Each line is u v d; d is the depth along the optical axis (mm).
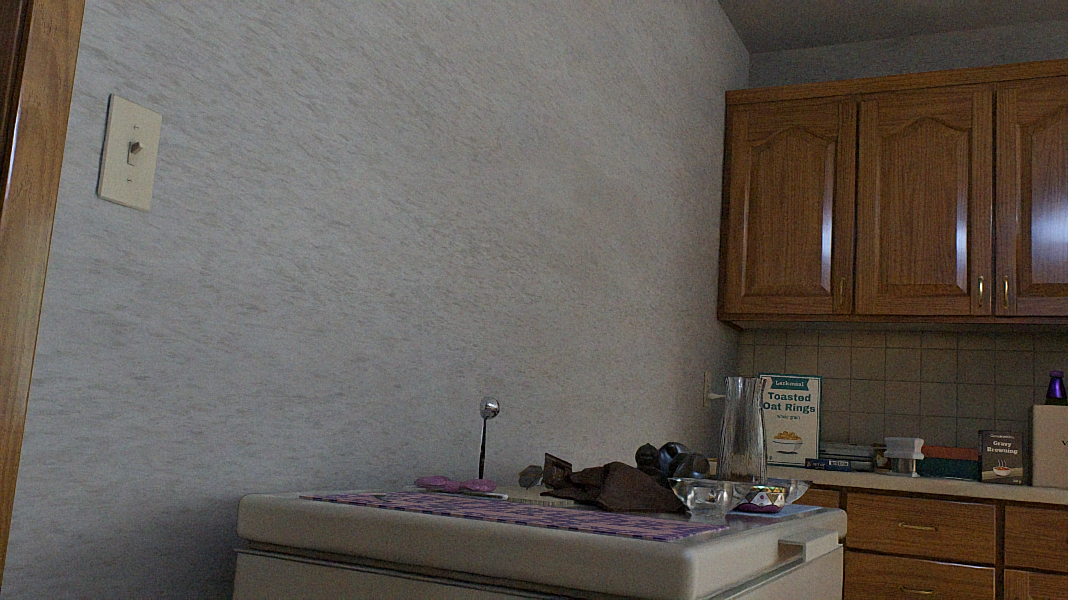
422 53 1570
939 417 3127
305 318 1308
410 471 1543
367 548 998
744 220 3195
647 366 2582
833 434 3264
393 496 1181
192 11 1122
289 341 1278
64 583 972
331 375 1359
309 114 1313
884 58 3395
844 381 3275
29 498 936
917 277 2929
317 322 1331
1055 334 3026
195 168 1128
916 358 3186
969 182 2908
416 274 1556
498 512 1054
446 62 1638
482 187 1754
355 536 1006
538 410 1971
